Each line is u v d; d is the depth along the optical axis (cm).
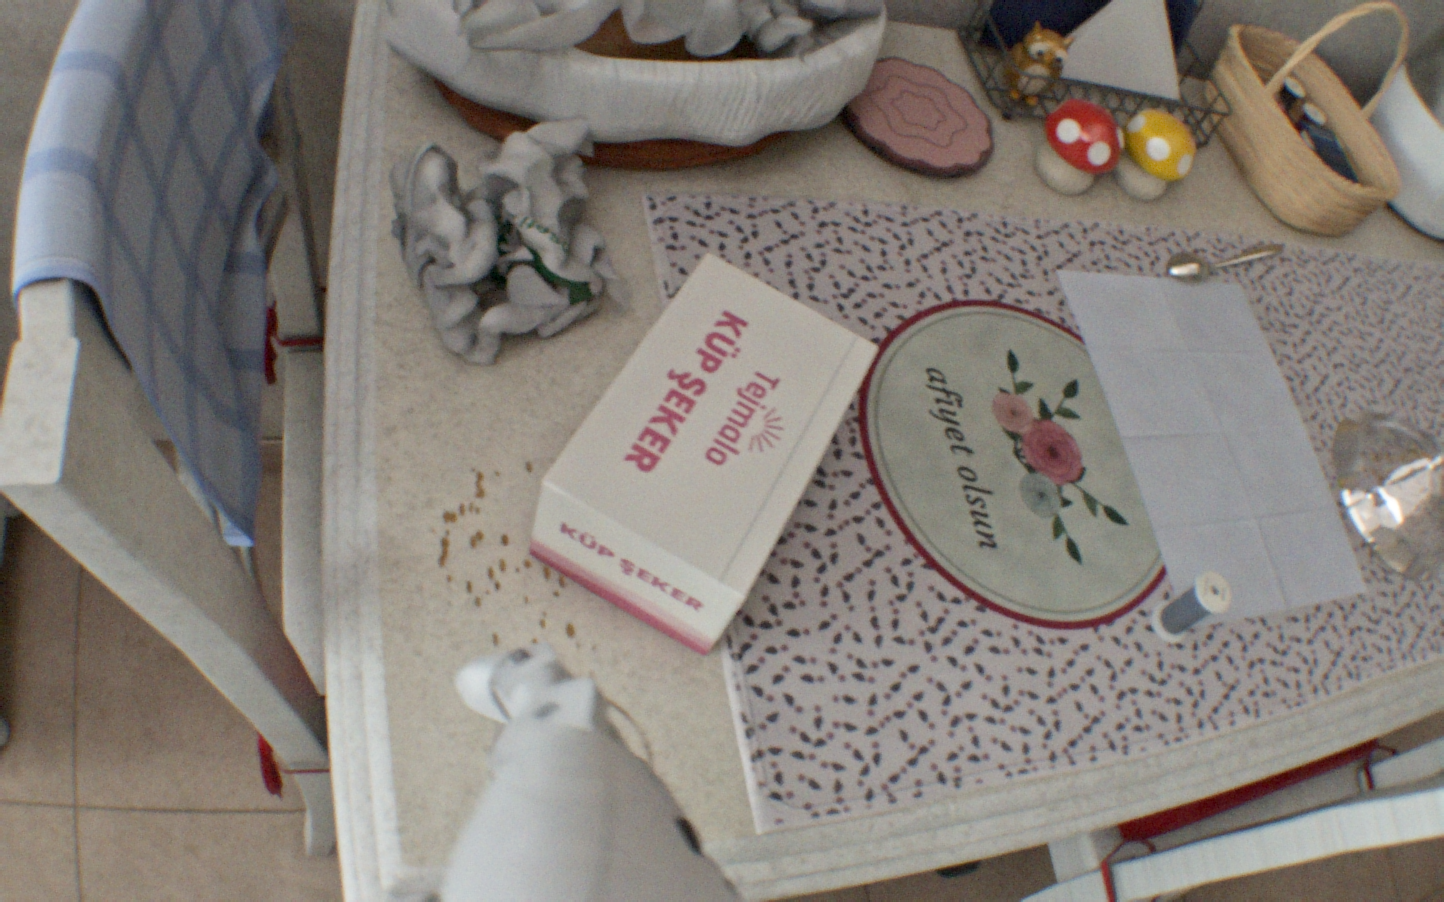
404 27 54.1
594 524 43.5
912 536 54.5
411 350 52.8
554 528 45.4
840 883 46.2
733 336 48.9
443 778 42.5
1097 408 62.5
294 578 74.5
